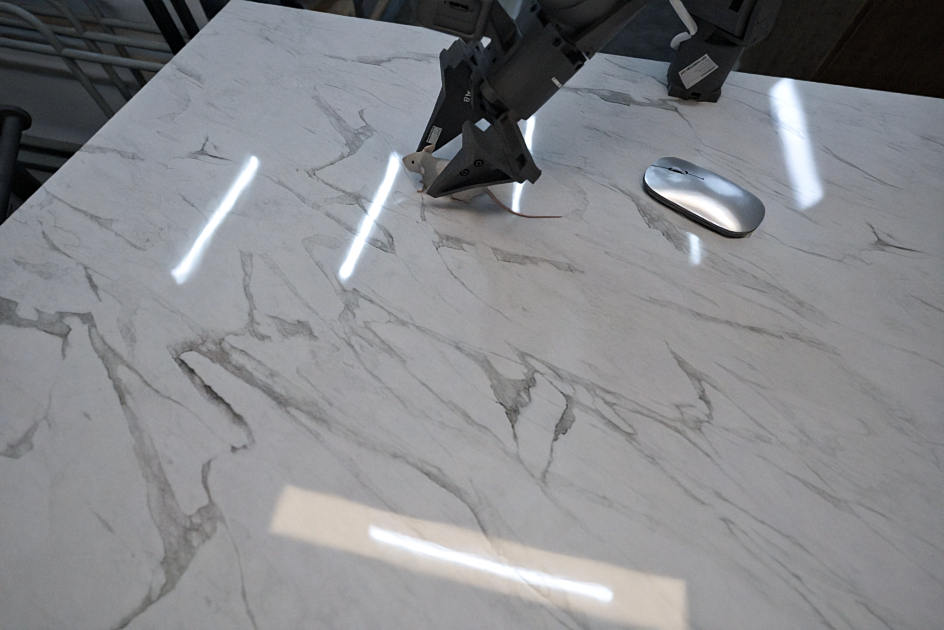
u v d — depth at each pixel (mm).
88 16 785
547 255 374
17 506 265
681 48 468
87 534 258
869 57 1184
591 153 442
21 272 350
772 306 353
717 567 258
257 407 299
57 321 329
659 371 321
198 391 304
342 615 241
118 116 450
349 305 343
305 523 264
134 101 463
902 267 377
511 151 316
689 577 255
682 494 278
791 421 305
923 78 1202
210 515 265
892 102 497
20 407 295
